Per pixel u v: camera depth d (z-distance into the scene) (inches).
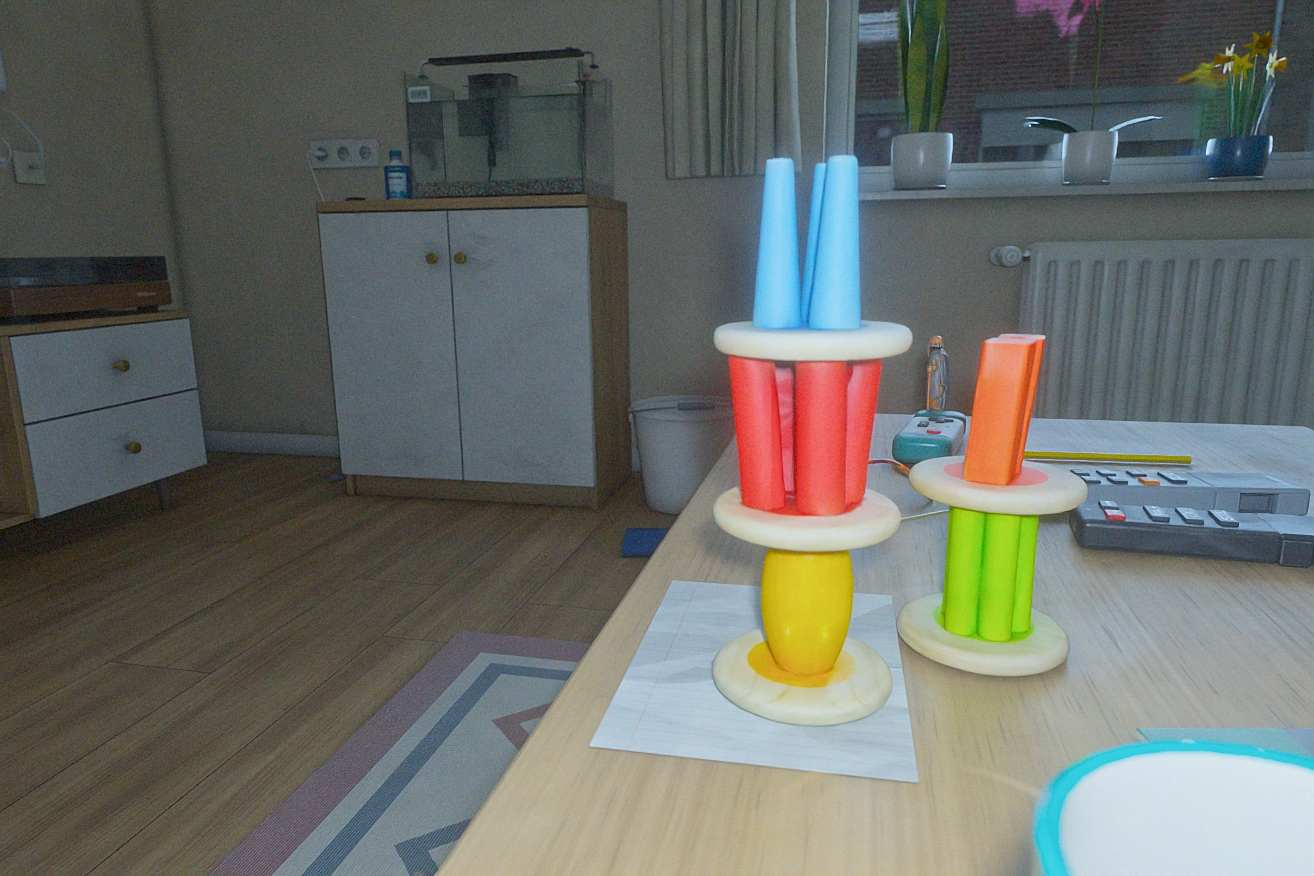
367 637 57.23
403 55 95.73
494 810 12.02
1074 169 83.73
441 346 84.06
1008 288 86.49
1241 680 15.35
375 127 98.23
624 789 12.45
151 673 52.69
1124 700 14.72
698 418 79.16
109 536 78.57
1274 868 6.63
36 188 88.88
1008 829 11.50
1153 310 79.07
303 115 99.94
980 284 87.01
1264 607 18.40
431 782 41.03
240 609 62.02
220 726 46.67
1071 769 6.36
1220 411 79.70
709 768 12.93
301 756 43.78
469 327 82.96
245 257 105.57
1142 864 6.80
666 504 82.82
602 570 68.68
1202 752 6.64
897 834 11.43
